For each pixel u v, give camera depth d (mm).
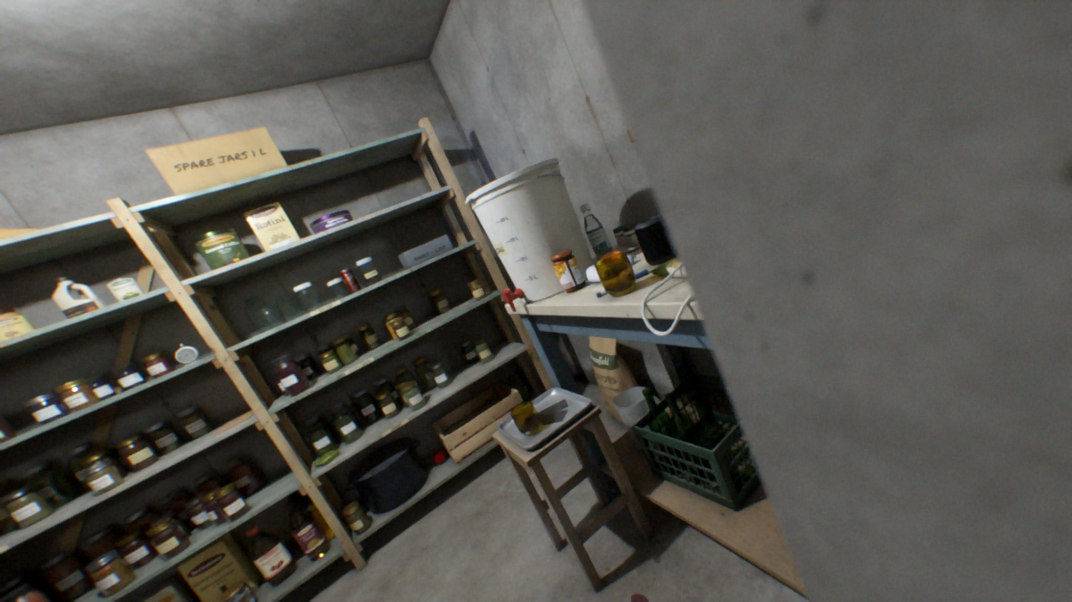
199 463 1949
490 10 1805
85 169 1799
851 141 71
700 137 93
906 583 106
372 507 2046
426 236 2450
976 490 82
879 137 68
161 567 1616
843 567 121
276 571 1849
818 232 82
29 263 1685
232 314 2011
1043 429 69
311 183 2126
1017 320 65
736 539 1077
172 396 1908
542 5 1547
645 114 102
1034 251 60
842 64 67
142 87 1734
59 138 1769
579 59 1523
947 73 59
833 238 80
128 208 1585
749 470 1272
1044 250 59
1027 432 71
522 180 1204
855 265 79
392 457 2060
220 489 1757
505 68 1912
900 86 63
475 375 2228
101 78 1609
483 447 2244
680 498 1282
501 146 2271
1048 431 69
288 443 1804
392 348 2010
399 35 2115
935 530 92
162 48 1579
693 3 81
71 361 1770
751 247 96
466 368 2432
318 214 2188
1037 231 59
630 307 880
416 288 2418
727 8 77
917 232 69
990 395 72
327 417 2192
